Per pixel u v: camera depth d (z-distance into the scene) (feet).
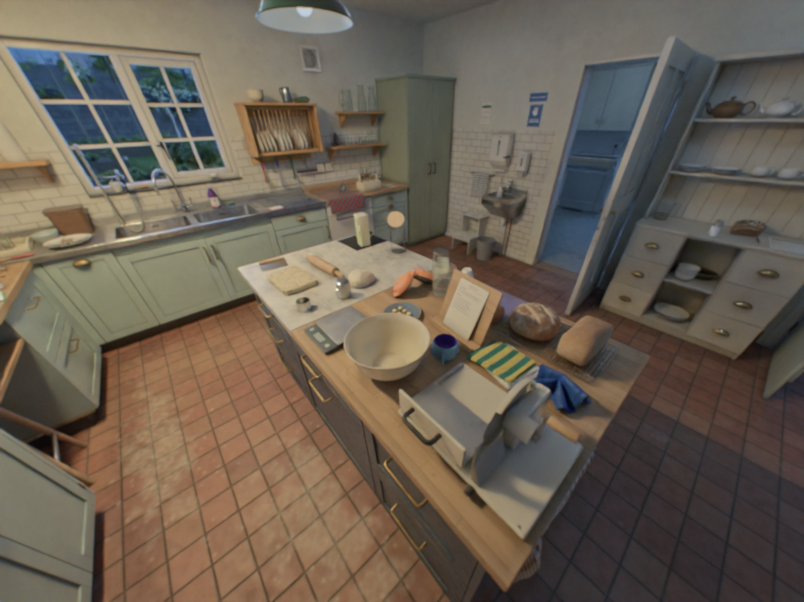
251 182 9.974
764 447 5.456
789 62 5.857
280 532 4.444
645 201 8.541
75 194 7.466
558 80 8.977
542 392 2.333
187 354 7.845
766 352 7.599
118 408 6.401
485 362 3.239
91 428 5.992
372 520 4.560
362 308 4.356
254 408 6.354
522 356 3.337
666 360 7.407
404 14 10.456
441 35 11.228
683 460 5.275
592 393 2.976
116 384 6.985
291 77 9.455
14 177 6.739
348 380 3.169
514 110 10.296
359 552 4.227
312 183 11.368
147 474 5.198
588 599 3.783
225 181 9.472
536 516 1.992
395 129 11.498
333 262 5.750
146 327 8.151
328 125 10.844
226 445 5.642
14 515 3.215
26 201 6.999
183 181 8.943
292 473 5.181
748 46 6.202
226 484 5.039
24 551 3.097
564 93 8.993
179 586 3.942
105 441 5.745
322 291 4.798
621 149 16.382
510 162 11.150
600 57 8.044
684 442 5.563
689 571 3.998
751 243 6.450
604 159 16.357
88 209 7.572
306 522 4.549
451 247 13.943
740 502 4.694
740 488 4.869
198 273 8.458
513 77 9.900
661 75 5.629
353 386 3.098
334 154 11.109
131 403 6.510
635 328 8.522
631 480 5.002
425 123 11.420
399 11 10.148
